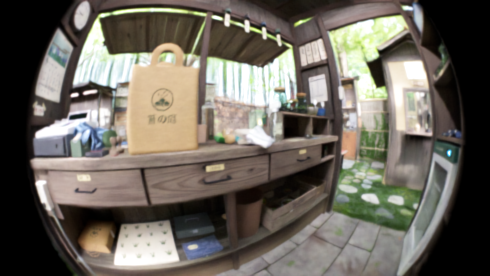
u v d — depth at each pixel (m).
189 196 0.452
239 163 0.558
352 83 2.785
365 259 0.423
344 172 2.302
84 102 2.484
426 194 0.259
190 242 0.594
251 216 0.685
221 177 0.518
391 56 1.039
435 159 0.227
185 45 1.234
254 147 0.588
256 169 0.605
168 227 0.709
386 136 2.460
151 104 0.393
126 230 0.536
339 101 1.071
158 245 0.520
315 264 0.577
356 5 0.587
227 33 1.178
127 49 0.925
